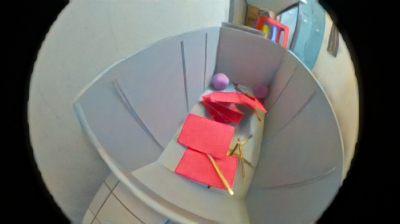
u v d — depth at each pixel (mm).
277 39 675
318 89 89
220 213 139
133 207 176
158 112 214
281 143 187
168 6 184
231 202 183
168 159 284
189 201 163
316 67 726
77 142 122
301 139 118
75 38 54
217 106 374
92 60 114
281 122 223
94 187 161
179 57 205
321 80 622
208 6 318
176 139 326
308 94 123
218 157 253
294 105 177
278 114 257
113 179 223
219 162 250
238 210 151
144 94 159
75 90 101
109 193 186
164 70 181
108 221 103
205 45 293
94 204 129
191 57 250
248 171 251
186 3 221
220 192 220
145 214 168
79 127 126
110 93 101
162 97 209
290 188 83
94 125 88
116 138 128
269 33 1275
